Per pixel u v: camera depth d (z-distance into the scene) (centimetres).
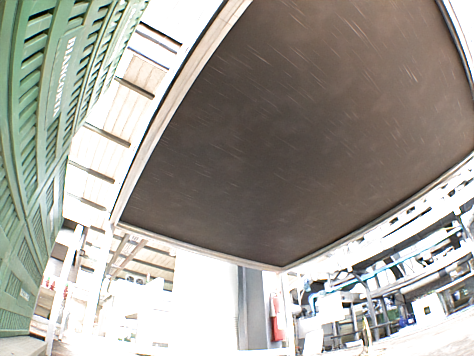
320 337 393.2
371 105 63.9
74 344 215.4
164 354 84.2
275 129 71.7
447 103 59.9
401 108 63.8
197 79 58.6
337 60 53.9
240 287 231.4
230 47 52.2
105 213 999.1
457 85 53.9
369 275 426.7
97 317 1233.9
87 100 55.8
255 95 62.7
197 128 70.9
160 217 108.9
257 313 202.5
